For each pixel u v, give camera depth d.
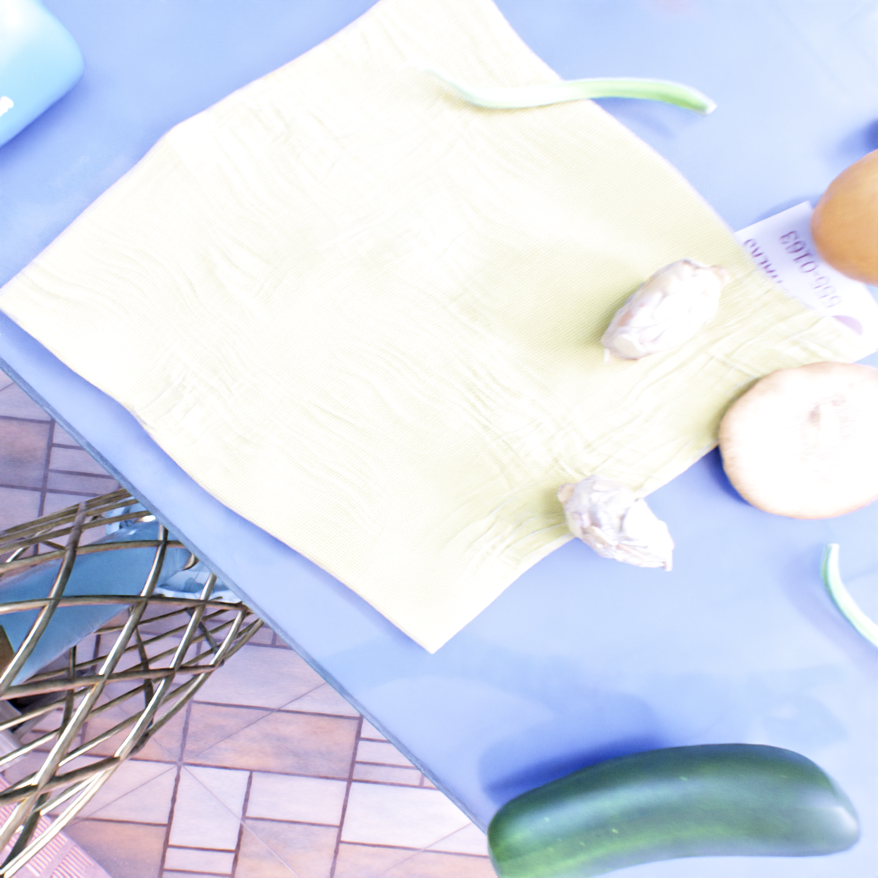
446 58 0.248
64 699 0.653
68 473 1.187
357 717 1.239
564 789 0.256
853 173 0.218
